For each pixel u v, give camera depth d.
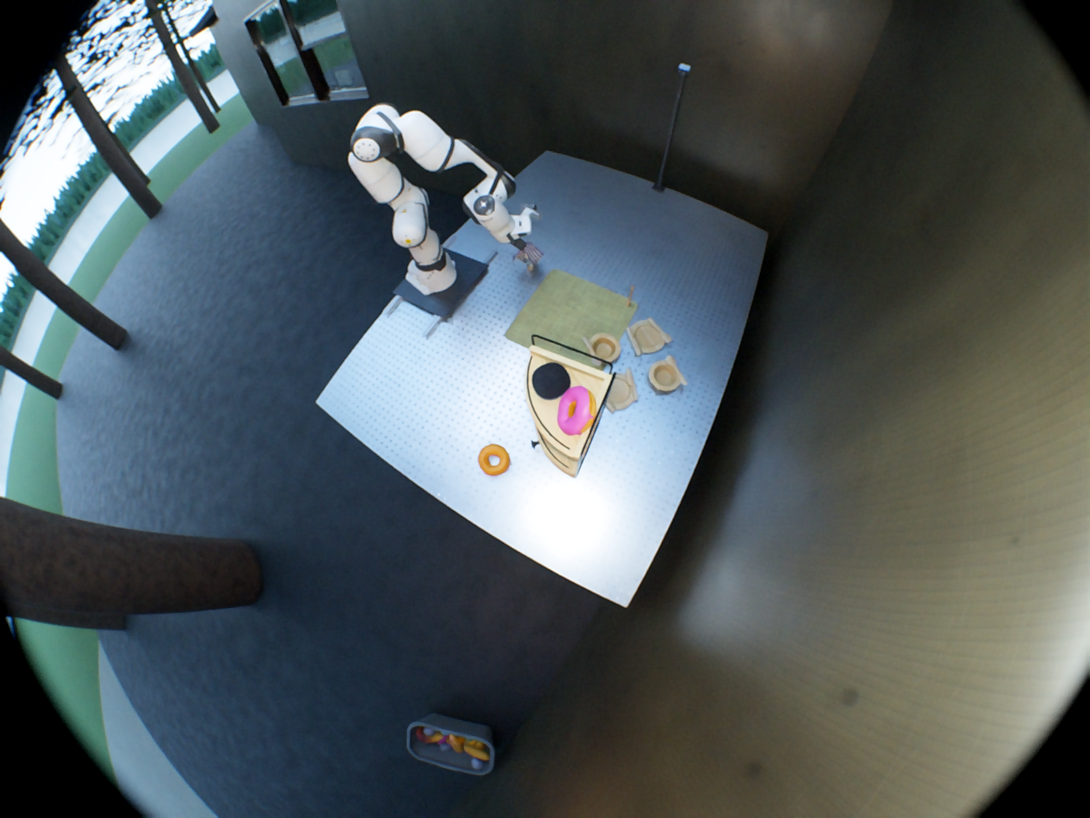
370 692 1.301
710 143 1.414
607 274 1.325
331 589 1.545
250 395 2.035
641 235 1.415
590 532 0.957
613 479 1.018
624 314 1.246
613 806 0.327
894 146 0.485
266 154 3.801
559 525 0.966
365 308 2.301
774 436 0.769
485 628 1.507
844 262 0.699
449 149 0.769
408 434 1.077
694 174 1.625
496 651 1.456
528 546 0.942
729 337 1.209
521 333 1.219
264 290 2.452
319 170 3.240
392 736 1.185
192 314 2.422
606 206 1.495
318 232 2.708
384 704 1.277
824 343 0.689
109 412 1.954
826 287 0.778
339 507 1.745
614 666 0.866
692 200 1.528
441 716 1.254
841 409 0.519
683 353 1.189
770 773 0.183
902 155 0.448
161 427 1.910
